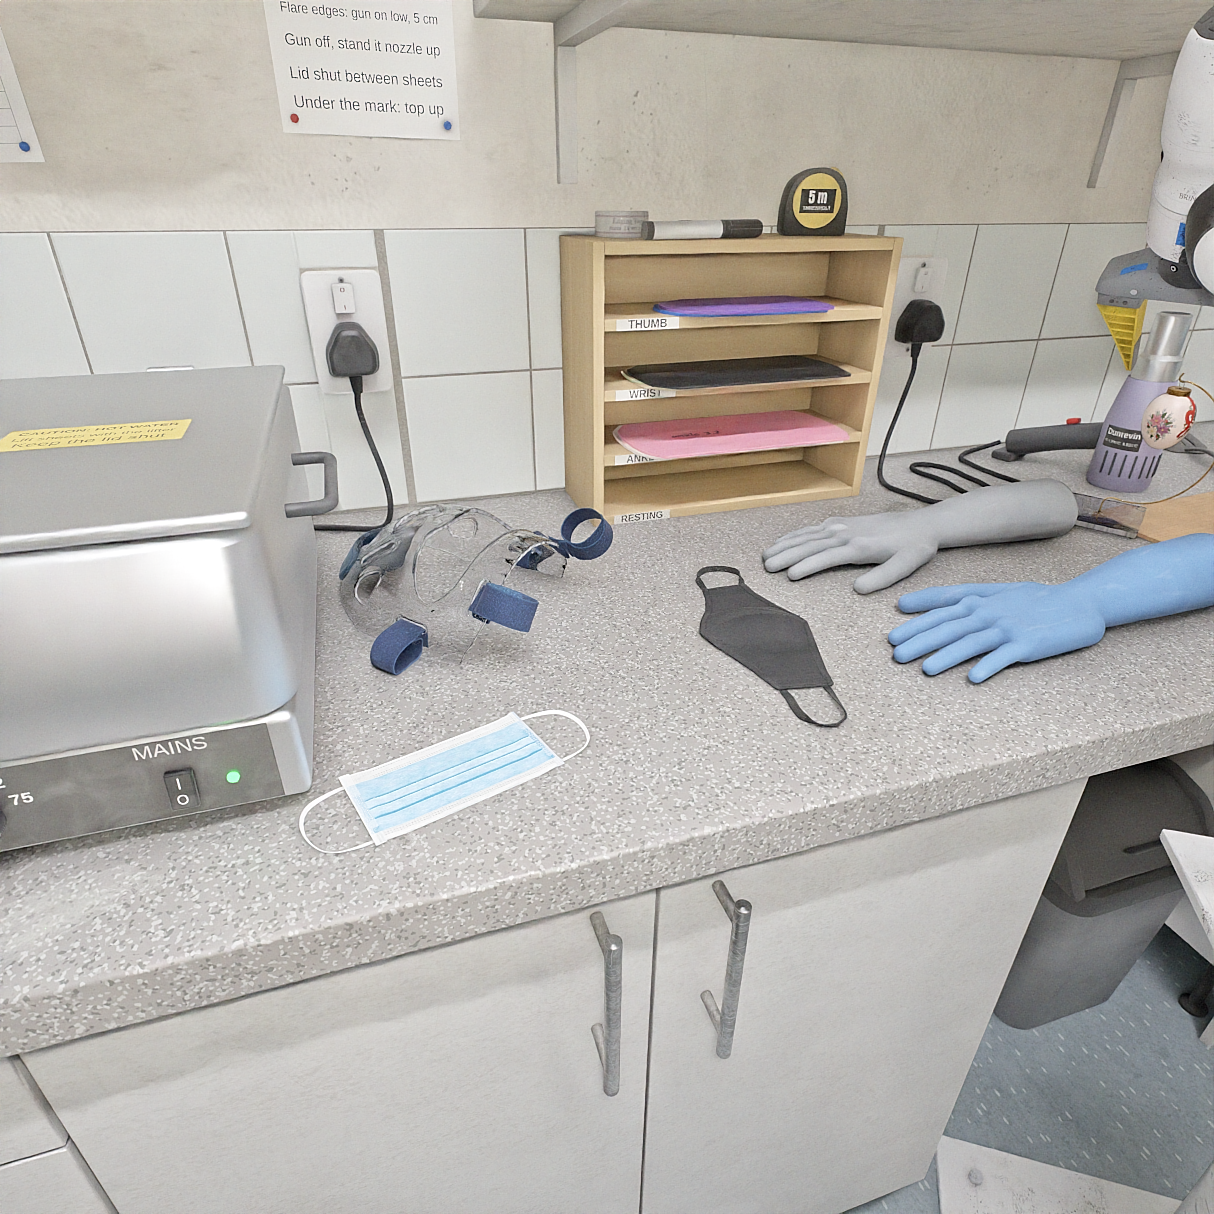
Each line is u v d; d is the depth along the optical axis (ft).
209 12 2.235
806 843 1.648
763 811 1.584
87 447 1.571
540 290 2.869
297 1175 1.860
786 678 2.006
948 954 2.346
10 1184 1.576
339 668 2.050
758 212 2.991
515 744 1.765
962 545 2.709
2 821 1.369
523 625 1.919
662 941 1.870
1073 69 3.111
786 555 2.548
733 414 3.324
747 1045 2.230
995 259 3.397
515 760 1.715
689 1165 2.475
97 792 1.416
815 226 2.791
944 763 1.719
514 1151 2.111
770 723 1.846
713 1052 2.190
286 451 1.932
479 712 1.880
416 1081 1.831
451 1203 2.137
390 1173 1.977
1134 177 3.430
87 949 1.290
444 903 1.398
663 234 2.550
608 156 2.736
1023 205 3.326
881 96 2.929
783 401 3.369
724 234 2.624
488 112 2.562
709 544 2.780
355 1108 1.808
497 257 2.771
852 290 3.017
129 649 1.298
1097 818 3.734
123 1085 1.543
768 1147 2.592
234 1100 1.665
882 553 2.560
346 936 1.362
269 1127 1.744
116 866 1.448
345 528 2.862
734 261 3.011
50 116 2.235
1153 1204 3.506
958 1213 3.472
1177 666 2.076
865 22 2.466
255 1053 1.617
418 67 2.441
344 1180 1.930
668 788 1.643
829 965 2.162
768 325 3.181
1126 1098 3.958
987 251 3.366
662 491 3.155
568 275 2.752
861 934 2.137
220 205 2.457
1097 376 3.890
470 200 2.668
